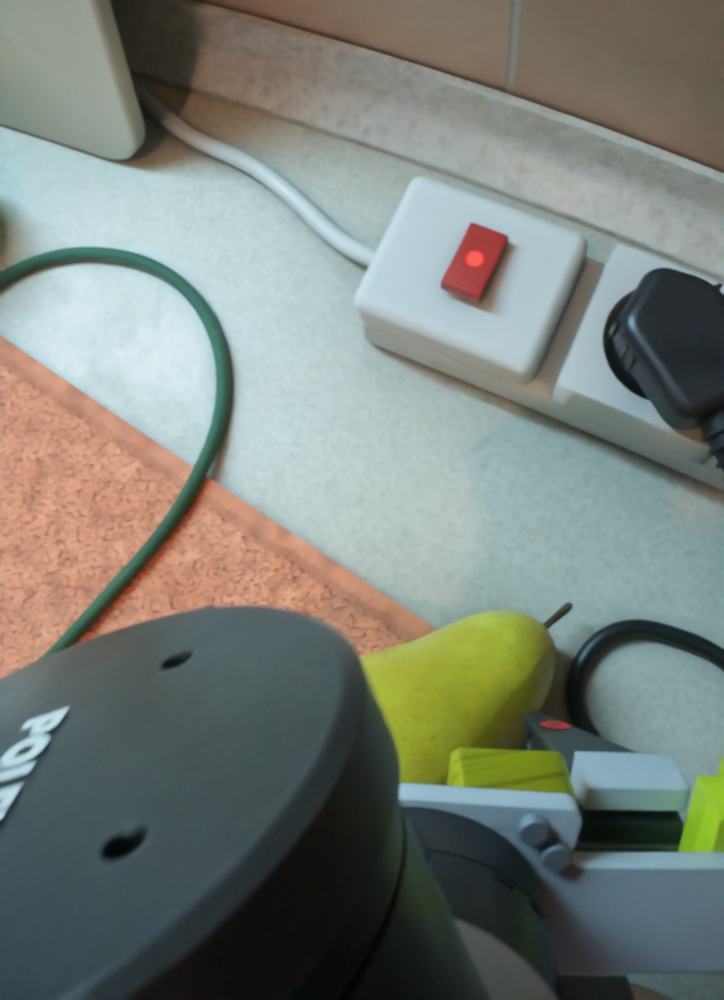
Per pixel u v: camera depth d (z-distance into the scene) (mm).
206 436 327
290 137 344
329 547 314
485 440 314
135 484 323
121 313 340
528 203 327
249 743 56
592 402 275
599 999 130
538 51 278
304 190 339
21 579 322
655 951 164
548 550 305
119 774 58
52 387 334
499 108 310
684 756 288
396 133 332
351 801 51
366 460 318
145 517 320
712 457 272
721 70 247
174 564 316
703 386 247
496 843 152
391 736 63
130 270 342
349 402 322
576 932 163
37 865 51
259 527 315
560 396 284
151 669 74
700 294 251
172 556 317
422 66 313
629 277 278
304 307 331
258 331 331
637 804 179
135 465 324
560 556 304
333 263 332
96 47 289
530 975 83
